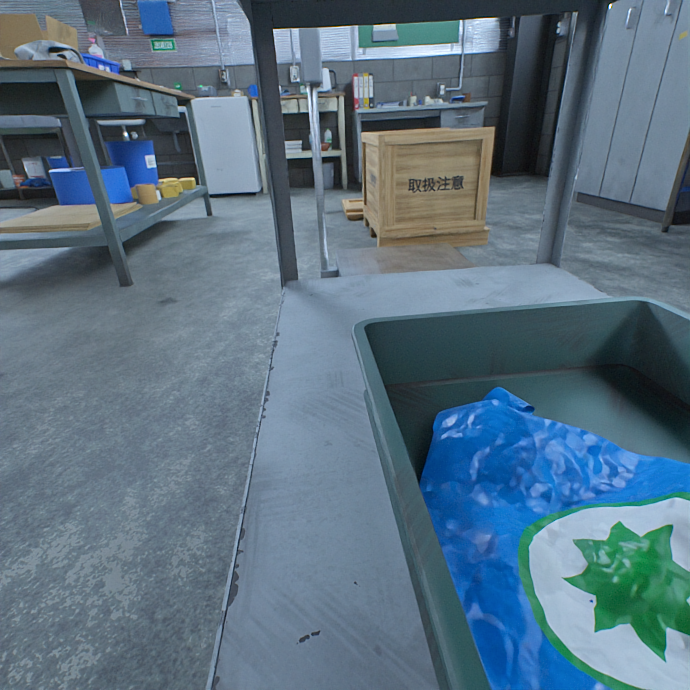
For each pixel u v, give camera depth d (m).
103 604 0.631
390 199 2.173
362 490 0.446
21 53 1.687
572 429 0.443
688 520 0.328
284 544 0.393
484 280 1.013
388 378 0.589
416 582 0.342
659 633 0.299
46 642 0.591
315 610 0.339
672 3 2.349
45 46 1.693
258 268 2.128
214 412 1.041
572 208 3.076
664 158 2.435
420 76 4.732
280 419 0.562
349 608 0.339
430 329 0.567
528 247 2.229
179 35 4.446
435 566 0.247
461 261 1.778
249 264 2.200
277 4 0.851
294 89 4.703
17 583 0.670
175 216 3.596
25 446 0.964
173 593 0.639
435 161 2.129
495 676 0.282
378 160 2.093
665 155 2.428
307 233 2.796
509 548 0.349
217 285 1.917
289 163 5.010
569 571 0.342
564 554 0.355
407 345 0.573
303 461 0.489
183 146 4.867
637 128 2.618
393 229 2.238
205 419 1.017
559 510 0.395
